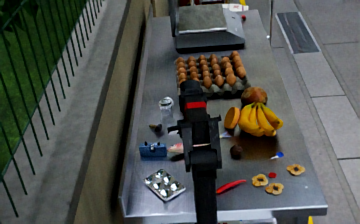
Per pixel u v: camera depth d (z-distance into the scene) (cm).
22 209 90.9
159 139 162.7
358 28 419.5
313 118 311.1
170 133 165.1
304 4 477.1
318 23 435.6
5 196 94.5
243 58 207.6
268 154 151.0
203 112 109.8
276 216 132.6
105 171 130.9
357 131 295.2
